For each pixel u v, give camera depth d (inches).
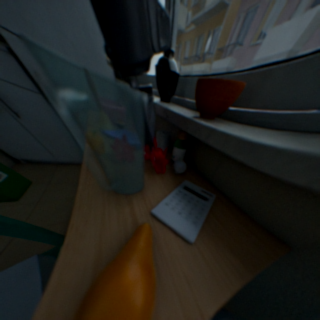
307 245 7.59
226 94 8.92
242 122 11.07
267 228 8.94
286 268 8.82
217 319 5.81
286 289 9.33
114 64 7.75
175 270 5.60
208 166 12.90
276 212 8.22
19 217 36.04
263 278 10.48
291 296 9.26
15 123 44.27
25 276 18.28
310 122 8.16
